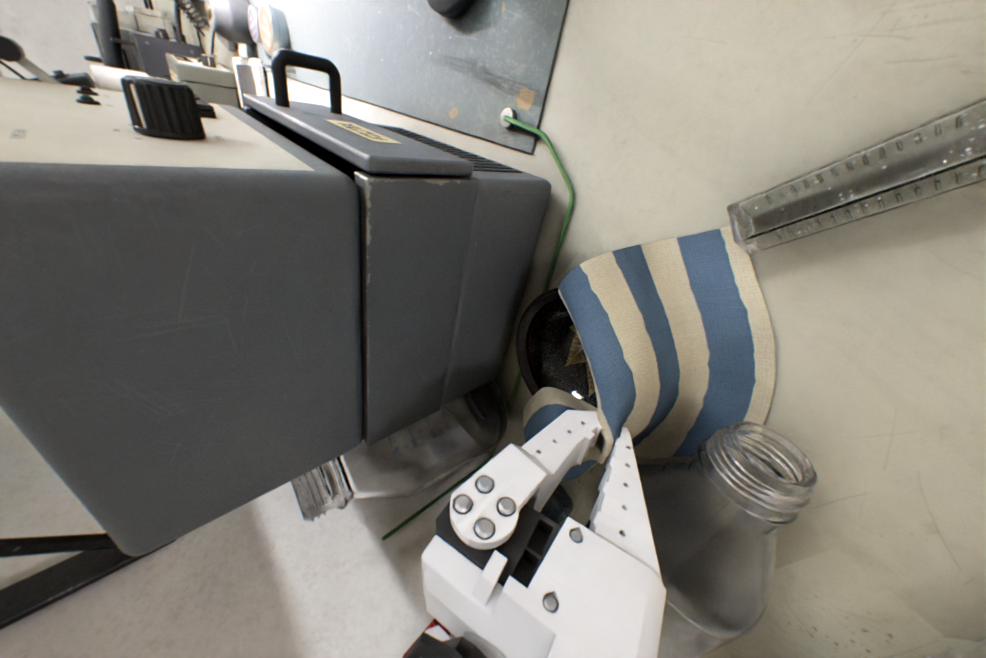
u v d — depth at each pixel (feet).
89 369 0.353
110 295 0.334
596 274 0.536
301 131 0.575
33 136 0.339
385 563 0.894
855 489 0.505
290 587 0.818
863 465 0.492
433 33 0.877
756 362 0.551
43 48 4.676
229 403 0.475
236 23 1.713
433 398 0.819
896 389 0.449
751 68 0.471
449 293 0.664
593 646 0.278
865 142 0.415
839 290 0.464
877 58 0.393
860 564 0.523
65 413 0.358
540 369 0.790
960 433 0.419
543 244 0.803
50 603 0.713
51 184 0.280
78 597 0.739
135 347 0.369
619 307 0.526
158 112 0.409
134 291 0.345
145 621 0.727
